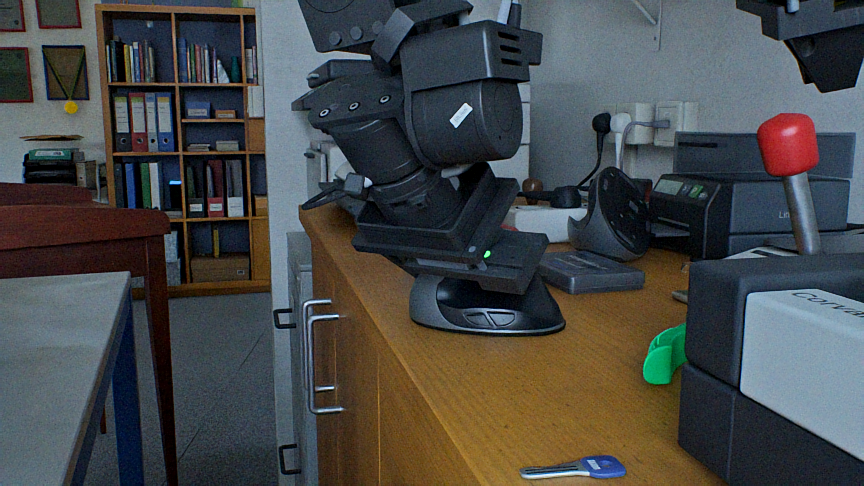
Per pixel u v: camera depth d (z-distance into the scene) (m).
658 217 0.859
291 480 1.910
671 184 0.846
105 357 0.672
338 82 0.463
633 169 1.375
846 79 0.389
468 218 0.470
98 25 3.919
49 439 0.483
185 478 2.122
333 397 1.072
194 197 4.222
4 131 4.471
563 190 0.908
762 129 0.325
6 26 4.376
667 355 0.414
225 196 4.558
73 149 4.316
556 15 1.694
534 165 1.861
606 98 1.480
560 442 0.351
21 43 4.417
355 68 1.334
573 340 0.511
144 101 4.078
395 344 0.503
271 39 1.723
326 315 0.964
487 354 0.482
